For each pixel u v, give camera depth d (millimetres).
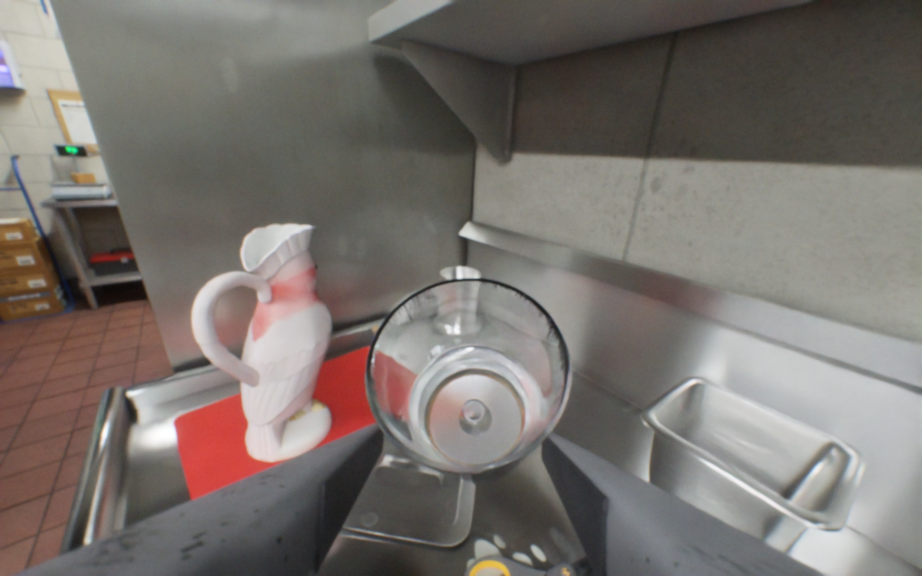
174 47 486
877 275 383
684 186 512
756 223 455
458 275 821
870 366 364
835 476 360
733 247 480
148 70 478
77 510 373
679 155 509
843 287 405
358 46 622
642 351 588
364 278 777
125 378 2053
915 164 348
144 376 2073
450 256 905
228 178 570
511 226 806
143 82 479
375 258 777
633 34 493
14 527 1251
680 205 521
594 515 87
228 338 649
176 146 520
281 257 425
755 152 442
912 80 339
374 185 722
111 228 3074
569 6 409
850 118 375
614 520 79
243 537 59
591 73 586
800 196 418
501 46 573
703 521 71
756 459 442
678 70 488
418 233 824
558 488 119
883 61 351
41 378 2019
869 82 360
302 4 555
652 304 559
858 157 376
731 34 437
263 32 538
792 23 394
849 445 381
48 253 2733
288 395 456
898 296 374
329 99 621
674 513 74
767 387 461
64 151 2691
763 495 320
